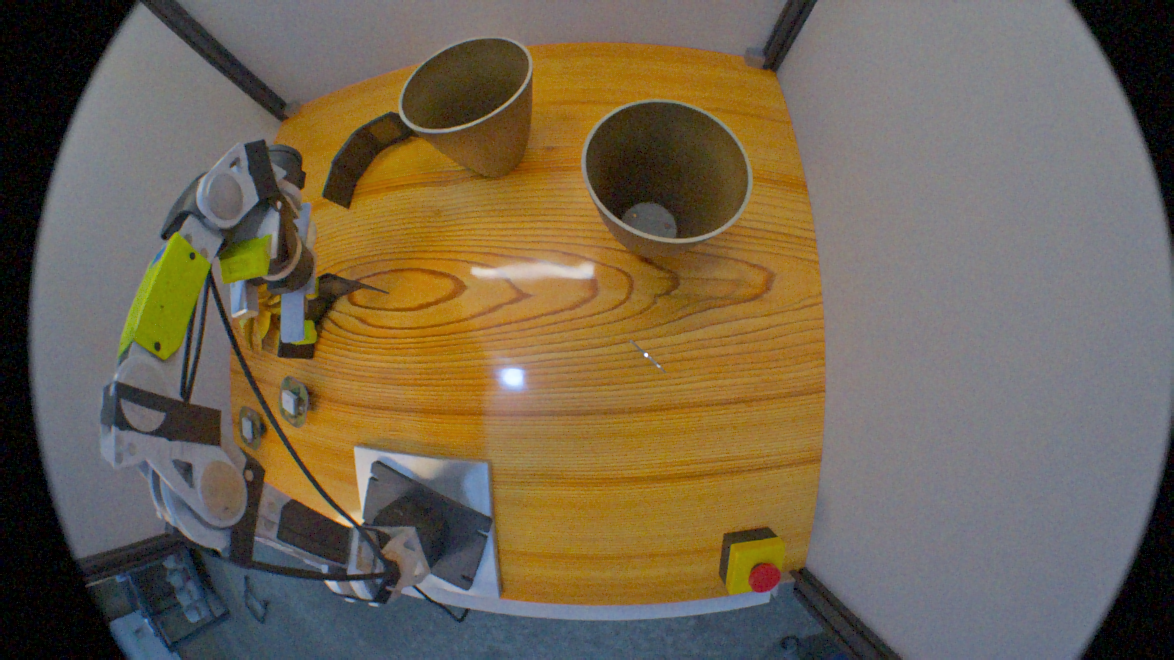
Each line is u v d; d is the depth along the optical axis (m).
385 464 0.383
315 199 0.429
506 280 0.418
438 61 0.289
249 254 0.164
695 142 0.312
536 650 1.089
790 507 0.398
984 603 0.097
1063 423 0.078
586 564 0.391
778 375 0.411
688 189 0.372
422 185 0.429
